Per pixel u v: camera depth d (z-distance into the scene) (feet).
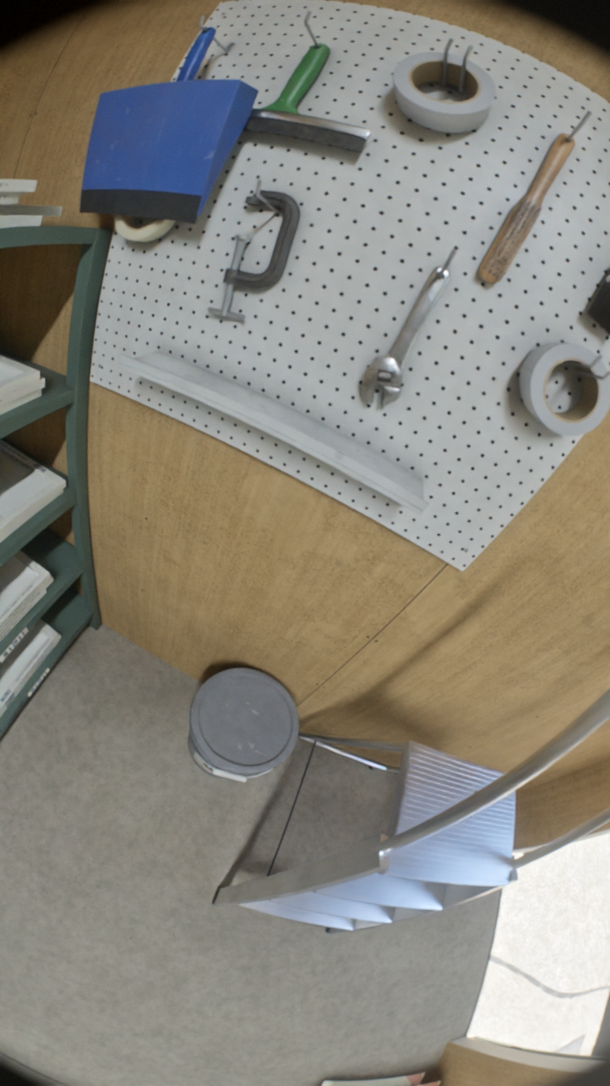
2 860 1.733
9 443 2.448
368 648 2.712
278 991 1.741
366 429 1.583
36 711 2.993
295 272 1.198
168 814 2.915
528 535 1.712
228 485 2.135
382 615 2.436
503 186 0.692
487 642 2.296
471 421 1.394
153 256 1.246
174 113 0.557
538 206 0.661
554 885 3.216
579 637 1.997
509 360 1.167
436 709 3.016
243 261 1.207
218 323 1.432
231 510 2.254
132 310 1.464
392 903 1.556
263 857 2.925
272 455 1.821
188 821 2.943
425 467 1.607
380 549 2.094
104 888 2.070
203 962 1.828
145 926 1.937
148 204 0.927
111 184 0.841
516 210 0.712
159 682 3.908
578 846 3.844
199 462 2.089
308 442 1.377
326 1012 1.588
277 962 2.029
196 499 2.285
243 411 1.368
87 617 3.596
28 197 1.022
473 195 0.767
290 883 1.706
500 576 1.933
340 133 0.673
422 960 2.244
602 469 1.333
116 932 1.765
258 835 3.092
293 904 1.822
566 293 0.887
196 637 3.431
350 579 2.315
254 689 3.155
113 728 3.303
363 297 1.201
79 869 2.098
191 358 1.583
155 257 1.249
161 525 2.551
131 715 3.495
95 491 2.556
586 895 3.041
